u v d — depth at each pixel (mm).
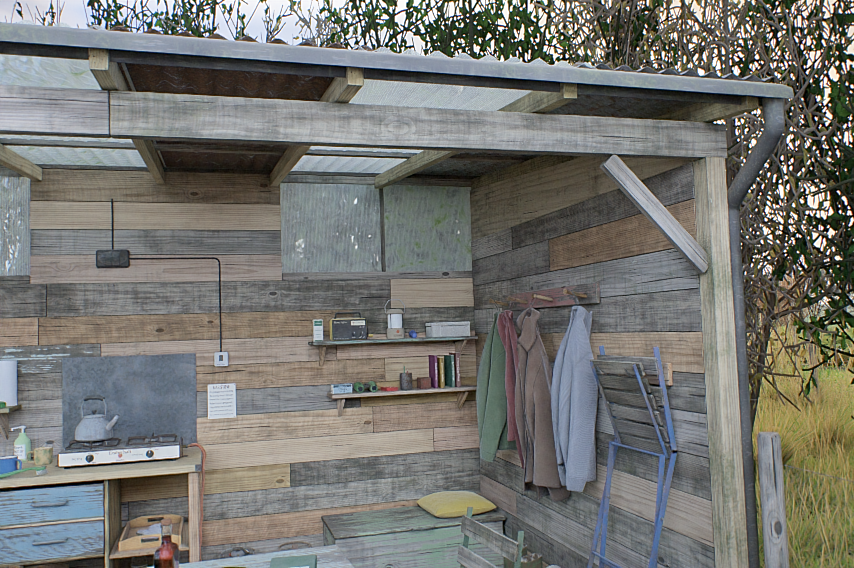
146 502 4037
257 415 4229
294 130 2099
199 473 4067
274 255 4317
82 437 3626
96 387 3999
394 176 4038
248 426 4211
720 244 2456
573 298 3213
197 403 4144
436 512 4044
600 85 2181
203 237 4213
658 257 2733
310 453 4299
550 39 8111
